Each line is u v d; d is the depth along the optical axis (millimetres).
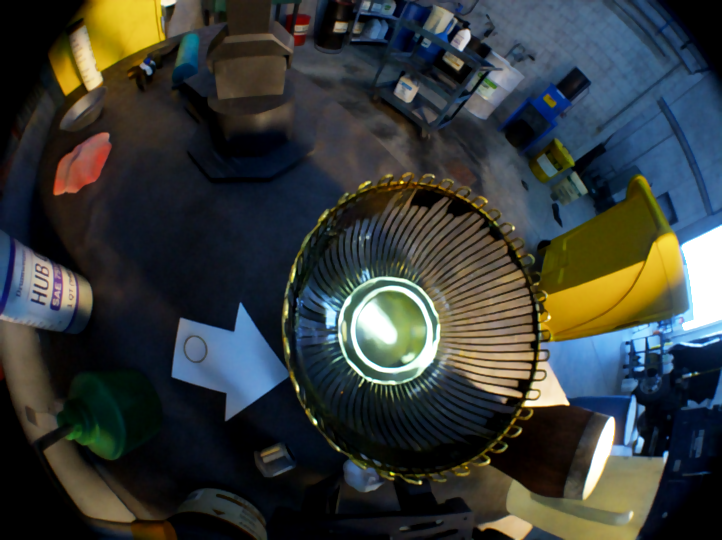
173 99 256
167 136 237
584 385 1736
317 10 1728
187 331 189
